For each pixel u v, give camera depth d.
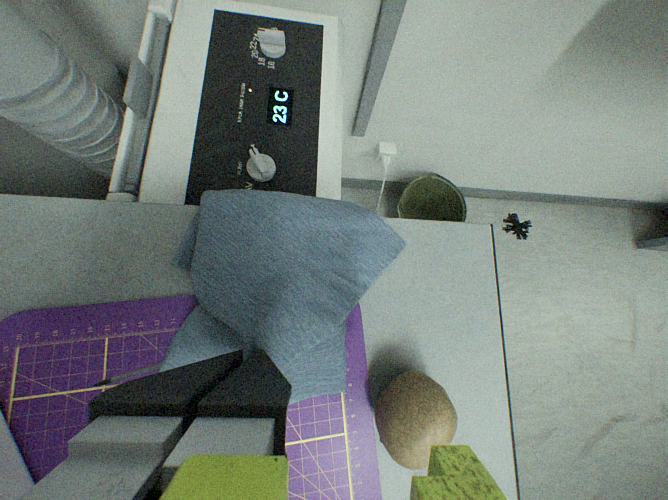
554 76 0.572
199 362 0.098
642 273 1.263
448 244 0.187
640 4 0.431
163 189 0.328
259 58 0.382
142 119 0.353
